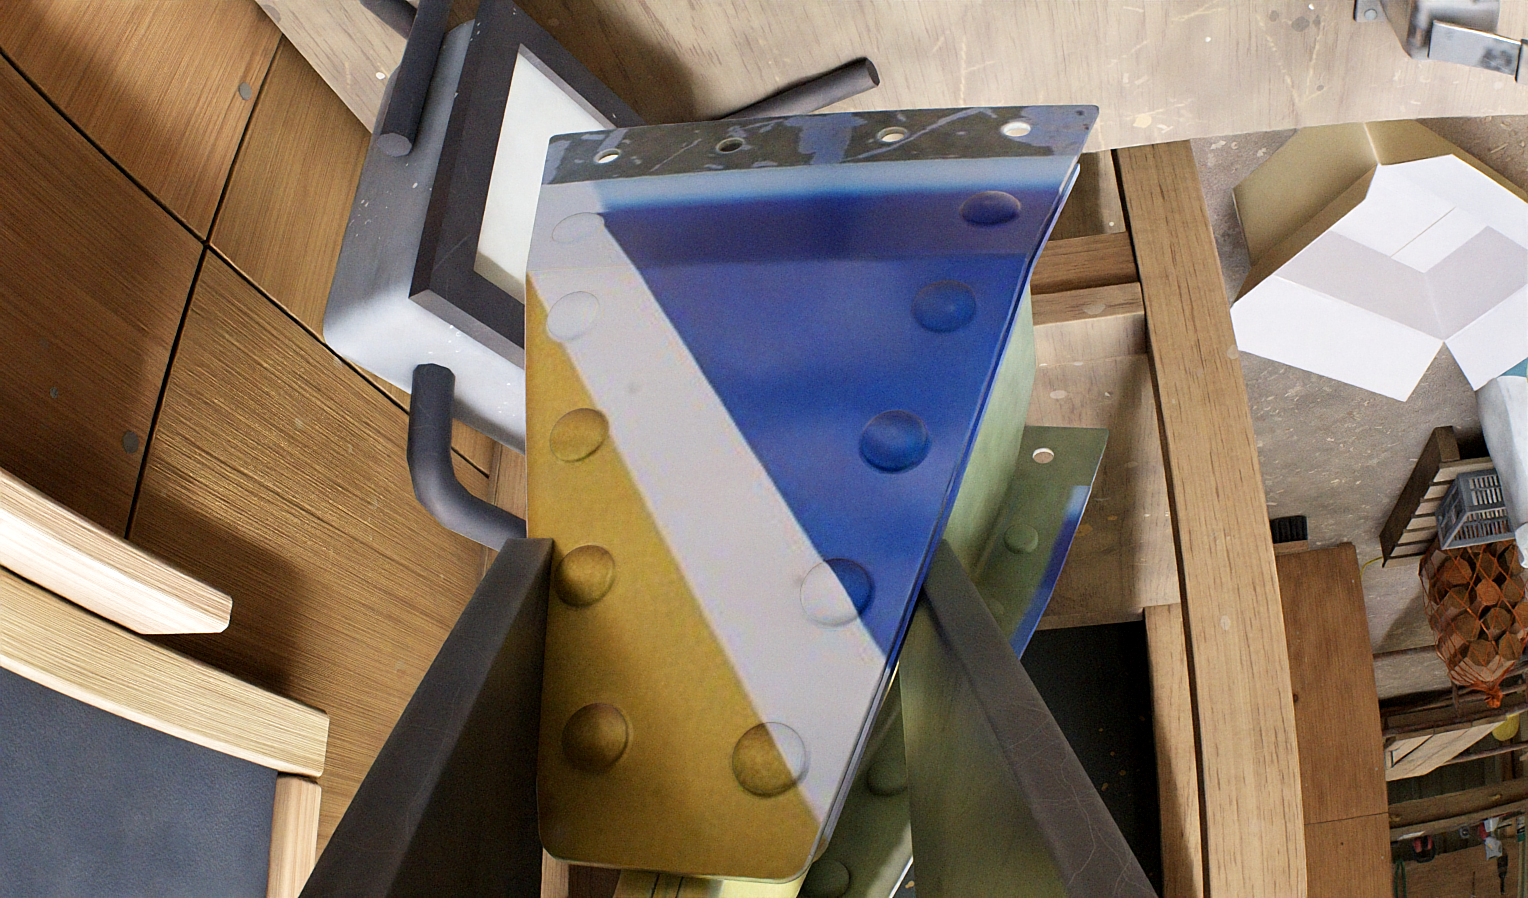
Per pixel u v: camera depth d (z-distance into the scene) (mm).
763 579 99
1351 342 1948
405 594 550
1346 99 497
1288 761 450
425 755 64
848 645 94
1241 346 1915
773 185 129
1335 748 3218
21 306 328
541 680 99
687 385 112
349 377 524
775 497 103
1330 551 3486
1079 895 51
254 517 447
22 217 327
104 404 368
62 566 283
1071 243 602
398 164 344
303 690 463
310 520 484
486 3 357
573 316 120
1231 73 491
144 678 342
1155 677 993
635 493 107
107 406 369
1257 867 435
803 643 95
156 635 381
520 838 86
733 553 101
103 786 323
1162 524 831
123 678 333
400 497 556
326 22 471
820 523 100
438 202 319
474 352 337
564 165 145
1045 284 596
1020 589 147
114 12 370
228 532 430
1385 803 3085
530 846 91
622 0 468
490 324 323
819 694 92
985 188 119
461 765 68
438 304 310
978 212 114
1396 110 498
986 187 119
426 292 305
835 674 93
